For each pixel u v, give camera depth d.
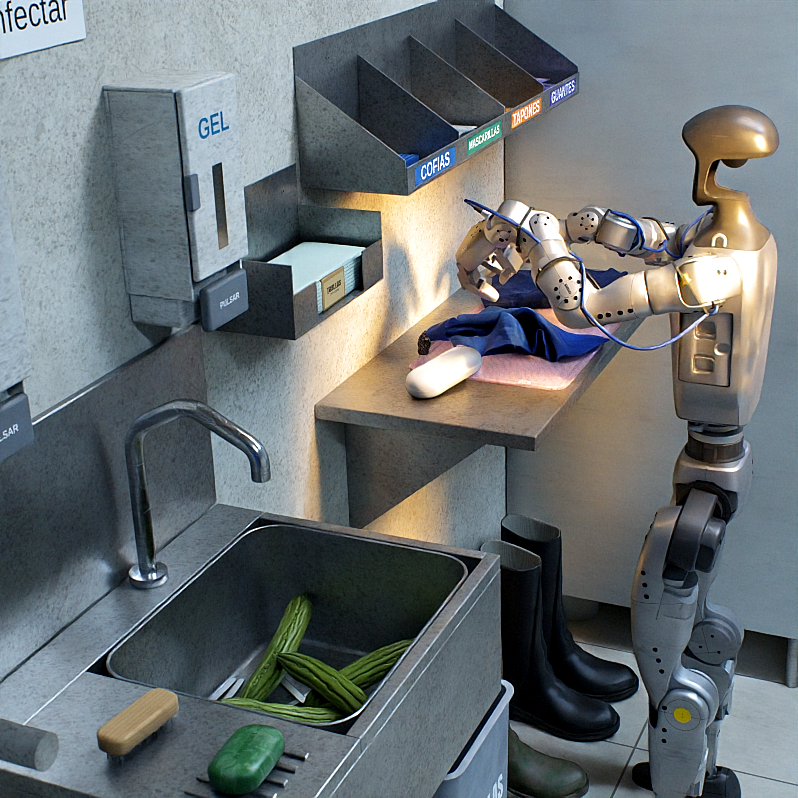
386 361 2.318
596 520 3.013
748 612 2.944
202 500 1.864
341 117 1.960
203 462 1.853
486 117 2.298
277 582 1.861
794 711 2.892
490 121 2.224
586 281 2.068
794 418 2.746
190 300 1.625
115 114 1.574
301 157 2.010
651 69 2.612
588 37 2.638
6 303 1.305
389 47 2.235
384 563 1.791
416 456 2.235
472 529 2.915
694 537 2.171
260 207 1.923
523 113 2.359
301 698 1.743
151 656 1.640
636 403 2.874
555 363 2.274
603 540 3.024
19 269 1.478
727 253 2.054
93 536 1.644
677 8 2.552
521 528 2.952
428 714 1.578
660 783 2.371
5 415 1.321
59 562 1.589
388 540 1.787
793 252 2.628
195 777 1.356
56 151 1.509
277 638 1.783
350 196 2.182
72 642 1.588
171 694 1.428
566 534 3.057
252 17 1.845
